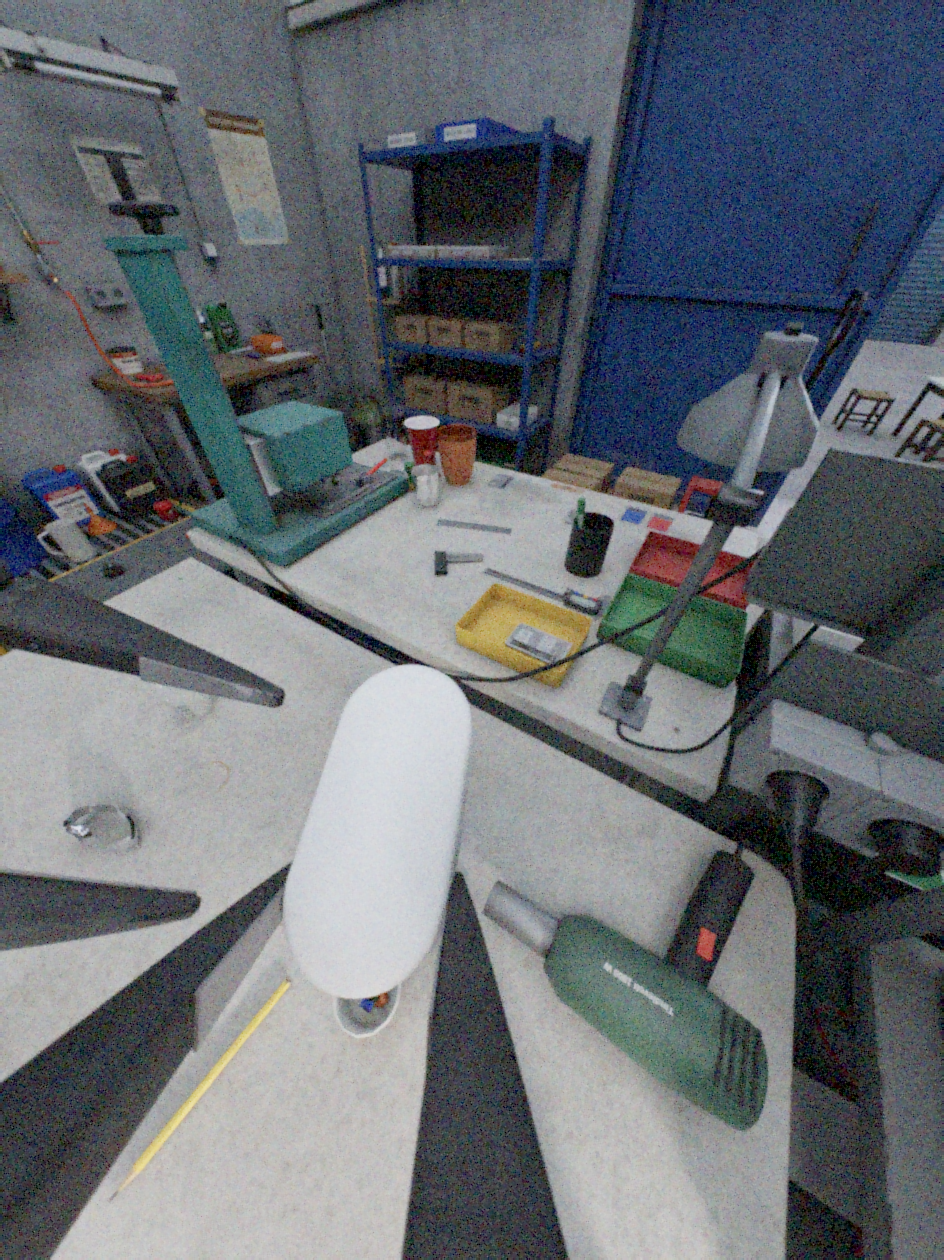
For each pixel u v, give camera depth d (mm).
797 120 1521
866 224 1564
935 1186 277
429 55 1820
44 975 376
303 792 507
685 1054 292
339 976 121
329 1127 312
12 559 1617
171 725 576
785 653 614
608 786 513
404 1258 55
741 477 267
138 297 549
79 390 1891
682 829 475
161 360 2117
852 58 1381
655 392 2327
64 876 112
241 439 672
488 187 2008
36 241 1611
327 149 2284
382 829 136
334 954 123
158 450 2260
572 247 1974
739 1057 288
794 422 411
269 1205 285
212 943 109
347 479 878
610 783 516
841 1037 578
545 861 451
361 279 2656
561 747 756
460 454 957
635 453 2590
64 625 159
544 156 1515
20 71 1328
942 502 237
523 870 444
